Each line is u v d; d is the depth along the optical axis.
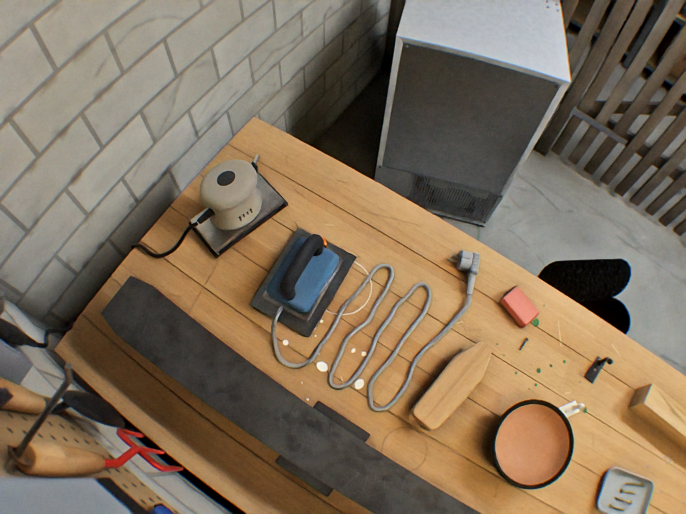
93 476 0.380
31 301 0.981
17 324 0.789
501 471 0.645
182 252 0.852
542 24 1.185
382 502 0.595
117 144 0.992
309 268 0.790
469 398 0.753
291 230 0.873
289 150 0.944
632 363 0.772
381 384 0.763
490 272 0.844
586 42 1.432
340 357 0.774
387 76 2.202
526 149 1.384
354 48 1.807
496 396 0.754
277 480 0.697
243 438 0.723
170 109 1.090
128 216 1.175
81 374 0.755
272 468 0.705
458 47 1.119
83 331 0.787
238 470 0.702
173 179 1.270
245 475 0.699
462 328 0.802
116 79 0.875
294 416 0.642
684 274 1.804
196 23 0.981
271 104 1.512
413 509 0.590
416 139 1.496
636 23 1.233
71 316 1.157
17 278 0.903
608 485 0.681
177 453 0.709
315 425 0.637
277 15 1.234
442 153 1.525
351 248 0.859
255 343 0.787
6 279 0.872
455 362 0.736
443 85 1.248
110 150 0.982
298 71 1.536
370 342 0.791
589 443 0.716
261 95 1.425
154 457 0.705
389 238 0.868
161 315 0.697
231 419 0.638
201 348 0.678
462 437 0.727
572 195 1.951
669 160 1.569
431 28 1.147
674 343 1.675
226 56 1.157
